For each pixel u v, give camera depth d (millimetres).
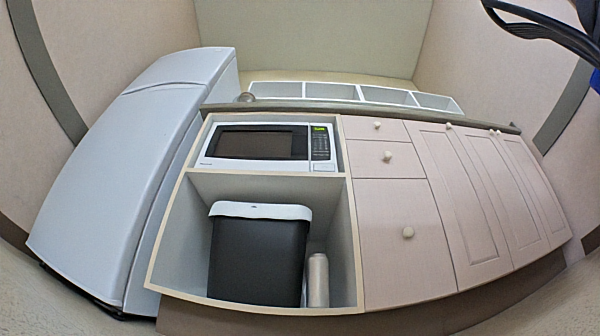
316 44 2228
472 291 477
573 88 412
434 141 808
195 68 1103
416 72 2316
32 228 387
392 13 1854
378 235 549
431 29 1818
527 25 298
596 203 285
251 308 422
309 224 788
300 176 688
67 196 495
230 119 921
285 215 683
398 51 2197
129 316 470
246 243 635
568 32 131
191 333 427
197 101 914
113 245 433
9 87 270
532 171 692
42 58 417
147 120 778
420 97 1698
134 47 1123
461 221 559
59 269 318
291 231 663
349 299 503
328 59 2366
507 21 793
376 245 530
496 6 329
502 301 419
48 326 88
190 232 712
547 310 159
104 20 763
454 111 1622
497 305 416
